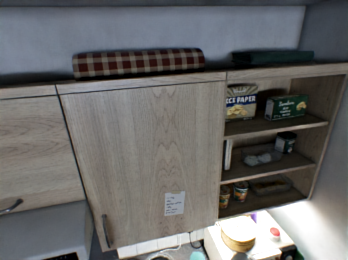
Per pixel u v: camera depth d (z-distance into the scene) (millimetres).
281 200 1121
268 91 1131
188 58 783
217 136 796
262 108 1166
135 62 734
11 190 685
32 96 586
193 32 934
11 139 621
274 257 1123
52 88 589
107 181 760
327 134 965
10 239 662
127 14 844
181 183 846
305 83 1048
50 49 829
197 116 741
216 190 910
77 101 623
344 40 856
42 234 678
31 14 771
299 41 1073
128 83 634
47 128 633
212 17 927
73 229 695
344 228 963
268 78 770
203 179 866
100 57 708
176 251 1426
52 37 815
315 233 1132
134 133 709
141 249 1407
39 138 640
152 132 724
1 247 646
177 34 921
